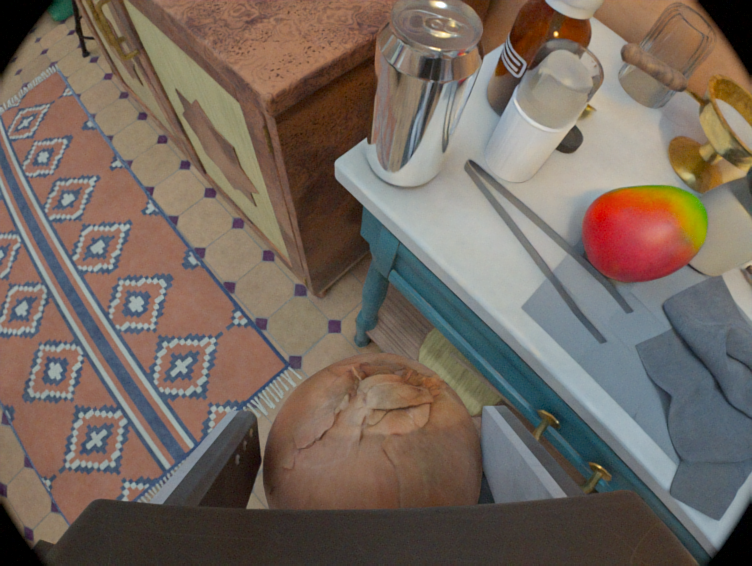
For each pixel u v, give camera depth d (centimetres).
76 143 119.6
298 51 34.9
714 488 24.6
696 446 25.0
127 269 107.1
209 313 105.2
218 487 8.4
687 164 33.9
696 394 26.2
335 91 42.3
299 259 78.0
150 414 95.1
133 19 55.2
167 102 74.4
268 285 110.1
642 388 27.0
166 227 112.4
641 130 35.9
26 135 119.3
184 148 96.4
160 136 123.7
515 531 5.0
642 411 26.4
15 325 98.2
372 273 53.4
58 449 89.3
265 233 92.8
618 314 28.8
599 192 32.6
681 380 26.4
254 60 34.1
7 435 88.8
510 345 29.2
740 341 26.1
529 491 8.3
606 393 26.7
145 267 107.8
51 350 97.3
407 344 83.6
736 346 26.3
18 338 97.2
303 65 34.3
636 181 33.5
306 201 56.6
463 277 28.7
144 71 71.3
